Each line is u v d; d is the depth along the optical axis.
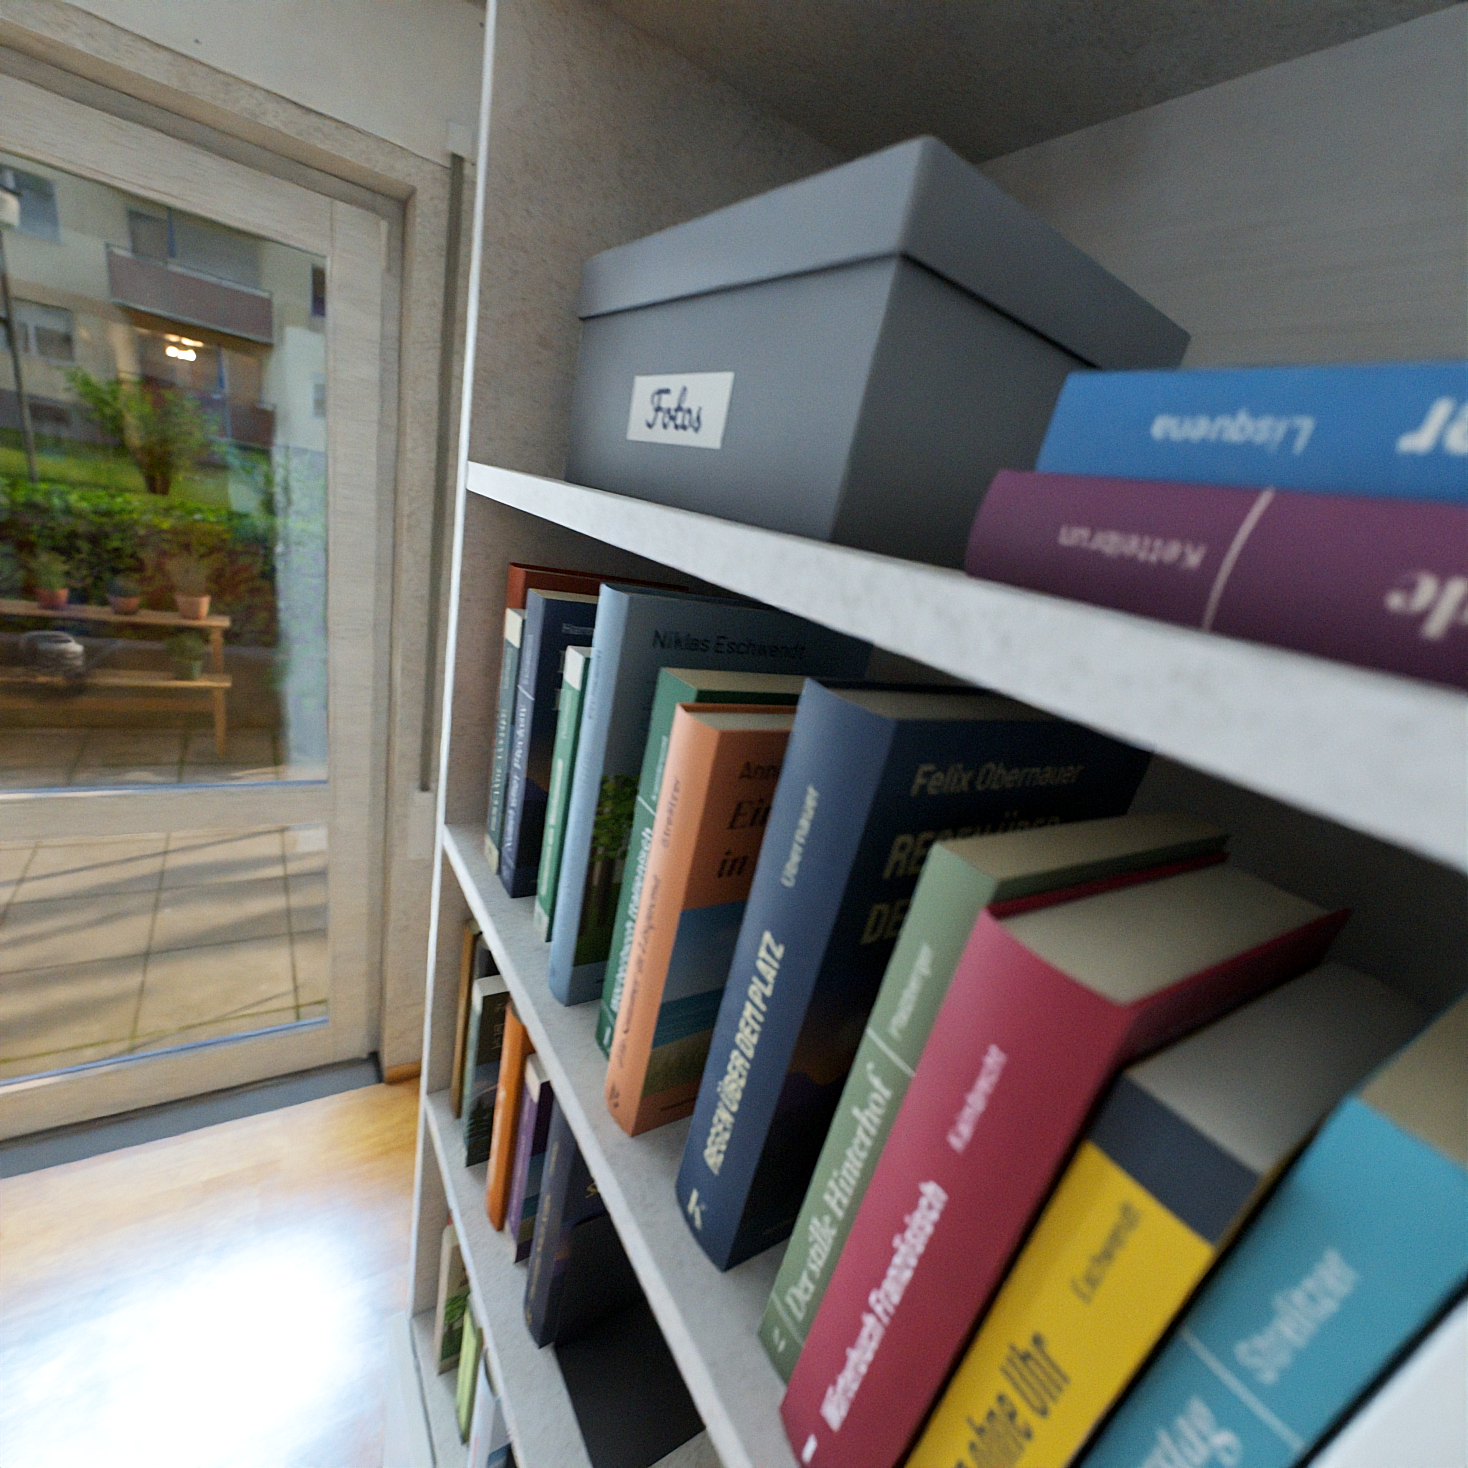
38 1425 1.213
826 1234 0.219
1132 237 0.391
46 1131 1.677
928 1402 0.182
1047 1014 0.145
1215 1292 0.131
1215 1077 0.143
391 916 1.790
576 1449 0.440
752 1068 0.245
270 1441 1.253
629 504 0.264
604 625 0.321
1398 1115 0.111
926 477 0.264
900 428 0.247
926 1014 0.183
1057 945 0.157
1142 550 0.159
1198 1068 0.145
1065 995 0.142
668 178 0.448
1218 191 0.356
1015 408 0.275
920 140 0.208
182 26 1.012
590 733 0.339
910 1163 0.178
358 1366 1.379
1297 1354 0.120
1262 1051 0.155
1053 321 0.263
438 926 0.591
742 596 0.612
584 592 0.481
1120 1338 0.141
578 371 0.411
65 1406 1.242
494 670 0.524
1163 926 0.178
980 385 0.260
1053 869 0.177
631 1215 0.287
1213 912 0.192
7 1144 1.633
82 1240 1.484
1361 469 0.132
